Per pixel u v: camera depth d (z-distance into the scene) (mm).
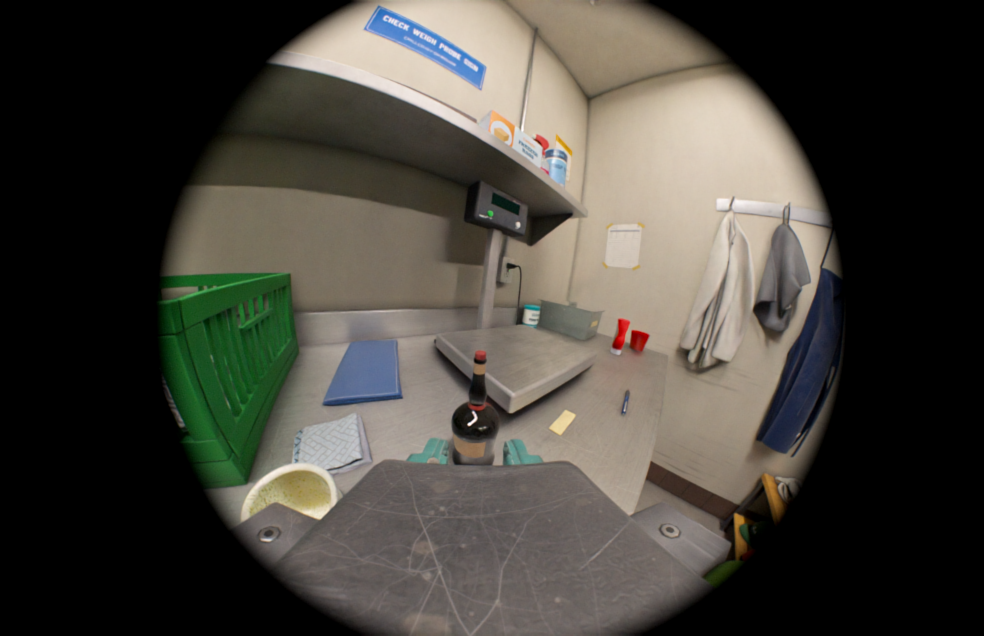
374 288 538
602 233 1116
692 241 730
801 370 313
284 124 204
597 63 671
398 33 270
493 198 501
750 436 487
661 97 639
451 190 615
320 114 218
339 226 424
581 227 1226
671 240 812
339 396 267
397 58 319
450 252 684
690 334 697
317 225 383
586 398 403
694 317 671
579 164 1091
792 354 365
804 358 326
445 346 461
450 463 213
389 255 544
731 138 448
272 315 244
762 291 462
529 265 995
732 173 504
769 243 440
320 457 158
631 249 988
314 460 150
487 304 622
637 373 558
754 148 377
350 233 449
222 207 196
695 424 719
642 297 964
